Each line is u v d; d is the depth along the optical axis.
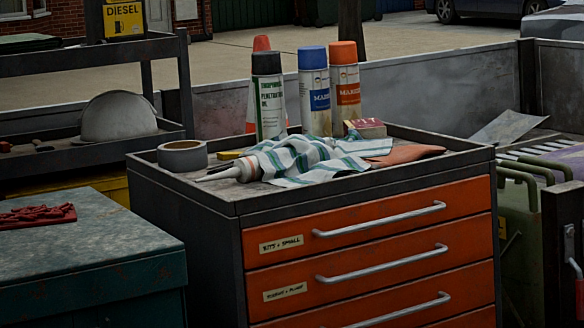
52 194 1.959
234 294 1.670
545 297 1.963
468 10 18.754
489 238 1.952
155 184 1.942
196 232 1.786
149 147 3.151
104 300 1.529
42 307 1.476
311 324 1.740
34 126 3.376
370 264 1.803
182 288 1.612
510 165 2.285
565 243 1.920
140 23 3.294
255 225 1.683
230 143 2.202
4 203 1.900
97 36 3.221
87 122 3.213
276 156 1.919
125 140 3.108
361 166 1.894
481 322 1.947
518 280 2.187
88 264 1.515
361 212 1.791
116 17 3.243
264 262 1.688
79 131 3.398
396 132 2.228
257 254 1.681
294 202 1.722
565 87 4.401
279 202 1.706
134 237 1.640
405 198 1.842
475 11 18.576
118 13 3.247
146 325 1.579
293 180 1.873
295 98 3.923
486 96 4.437
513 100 4.522
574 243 1.943
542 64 4.515
